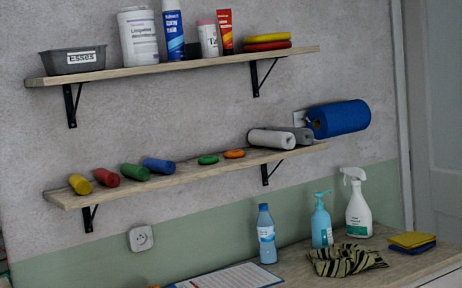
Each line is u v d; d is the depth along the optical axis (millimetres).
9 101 1600
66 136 1692
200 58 1707
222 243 2014
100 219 1769
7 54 1587
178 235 1918
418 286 1829
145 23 1611
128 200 1813
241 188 2038
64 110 1683
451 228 2355
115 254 1804
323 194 2246
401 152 2445
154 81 1827
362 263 1828
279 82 2089
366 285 1728
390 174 2437
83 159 1725
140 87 1804
